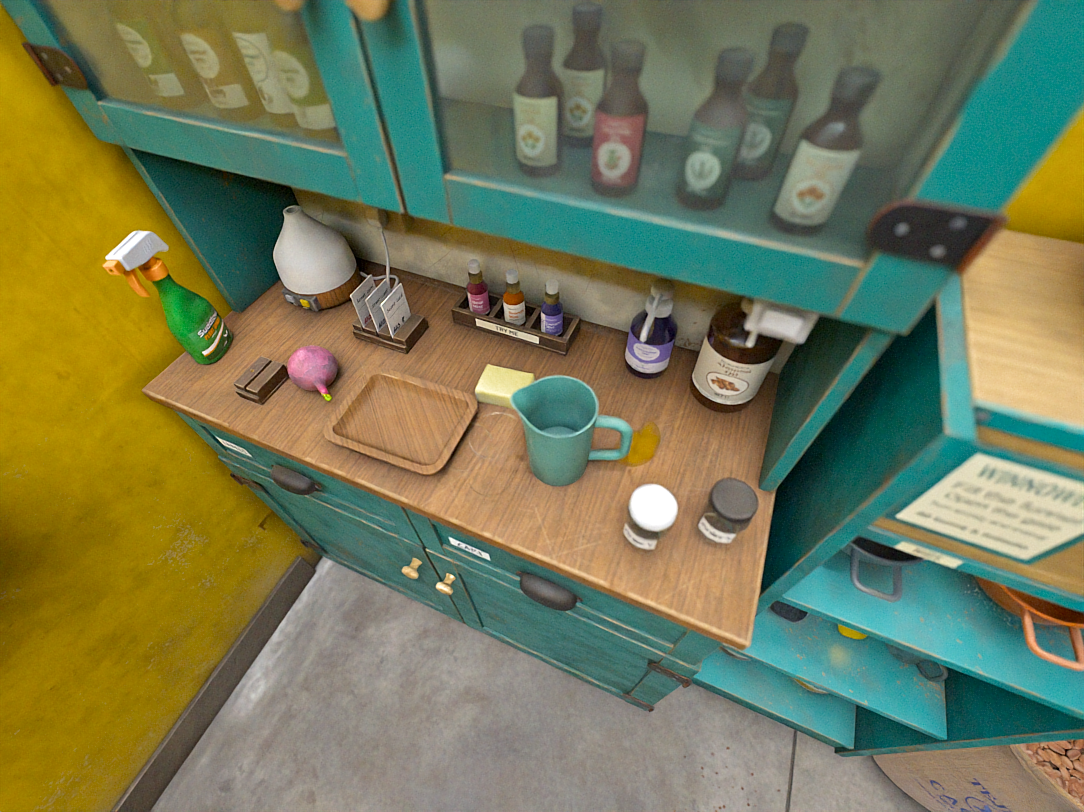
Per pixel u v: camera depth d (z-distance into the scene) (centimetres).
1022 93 27.8
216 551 112.3
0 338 66.1
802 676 91.8
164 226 80.8
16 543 75.2
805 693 118.6
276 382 81.2
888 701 89.0
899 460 44.1
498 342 87.1
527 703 127.6
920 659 89.1
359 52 42.1
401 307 84.6
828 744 120.2
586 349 85.5
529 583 73.3
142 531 93.9
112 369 80.2
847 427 59.7
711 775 117.7
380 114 46.3
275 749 123.1
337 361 85.5
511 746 122.2
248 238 90.1
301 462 75.5
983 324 45.1
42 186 65.3
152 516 94.9
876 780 116.2
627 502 68.1
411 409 77.8
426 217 53.1
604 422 61.4
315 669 133.7
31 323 68.7
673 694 127.9
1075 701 62.1
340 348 87.3
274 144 54.2
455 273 94.3
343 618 141.4
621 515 67.0
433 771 119.6
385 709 127.6
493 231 50.8
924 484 48.6
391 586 133.7
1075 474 41.0
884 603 69.7
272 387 80.7
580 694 128.4
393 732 124.6
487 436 75.3
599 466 71.6
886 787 115.4
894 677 91.3
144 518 93.5
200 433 92.5
